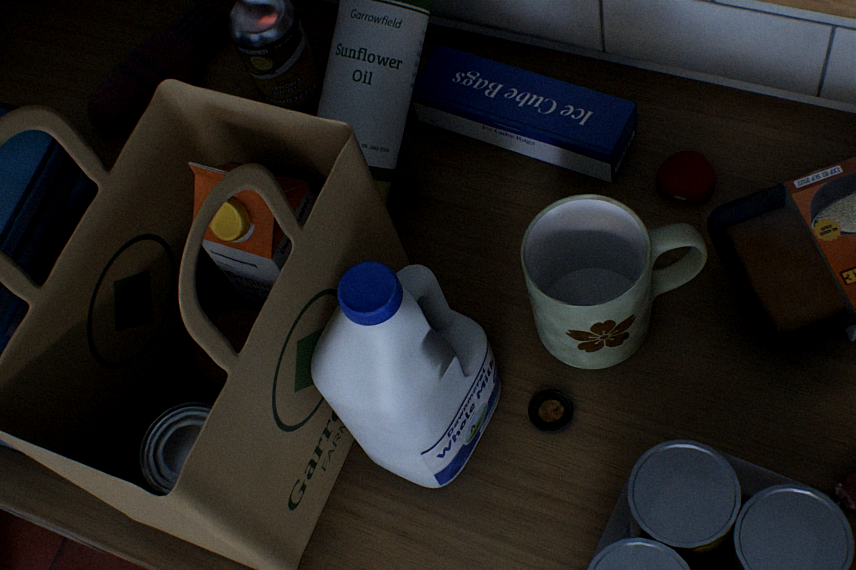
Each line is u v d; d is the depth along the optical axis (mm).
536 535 849
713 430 859
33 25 1192
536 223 835
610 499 850
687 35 963
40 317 737
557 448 876
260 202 767
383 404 721
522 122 965
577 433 879
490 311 940
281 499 805
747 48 948
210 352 646
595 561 723
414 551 861
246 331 841
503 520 859
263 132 806
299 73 1026
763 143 963
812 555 703
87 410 817
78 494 936
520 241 965
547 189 983
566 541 842
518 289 944
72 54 1162
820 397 855
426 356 725
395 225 996
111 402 844
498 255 963
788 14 891
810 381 862
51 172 814
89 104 1097
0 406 725
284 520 821
